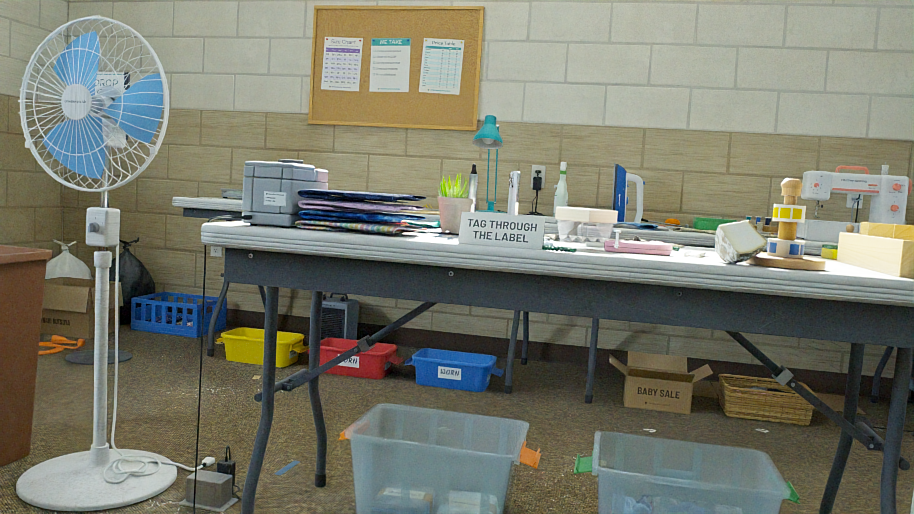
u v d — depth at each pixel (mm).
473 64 3686
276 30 3925
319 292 1865
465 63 3695
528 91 3647
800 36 3348
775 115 3399
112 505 1763
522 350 3626
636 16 3506
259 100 3974
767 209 3436
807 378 3443
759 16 3382
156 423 2409
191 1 4026
